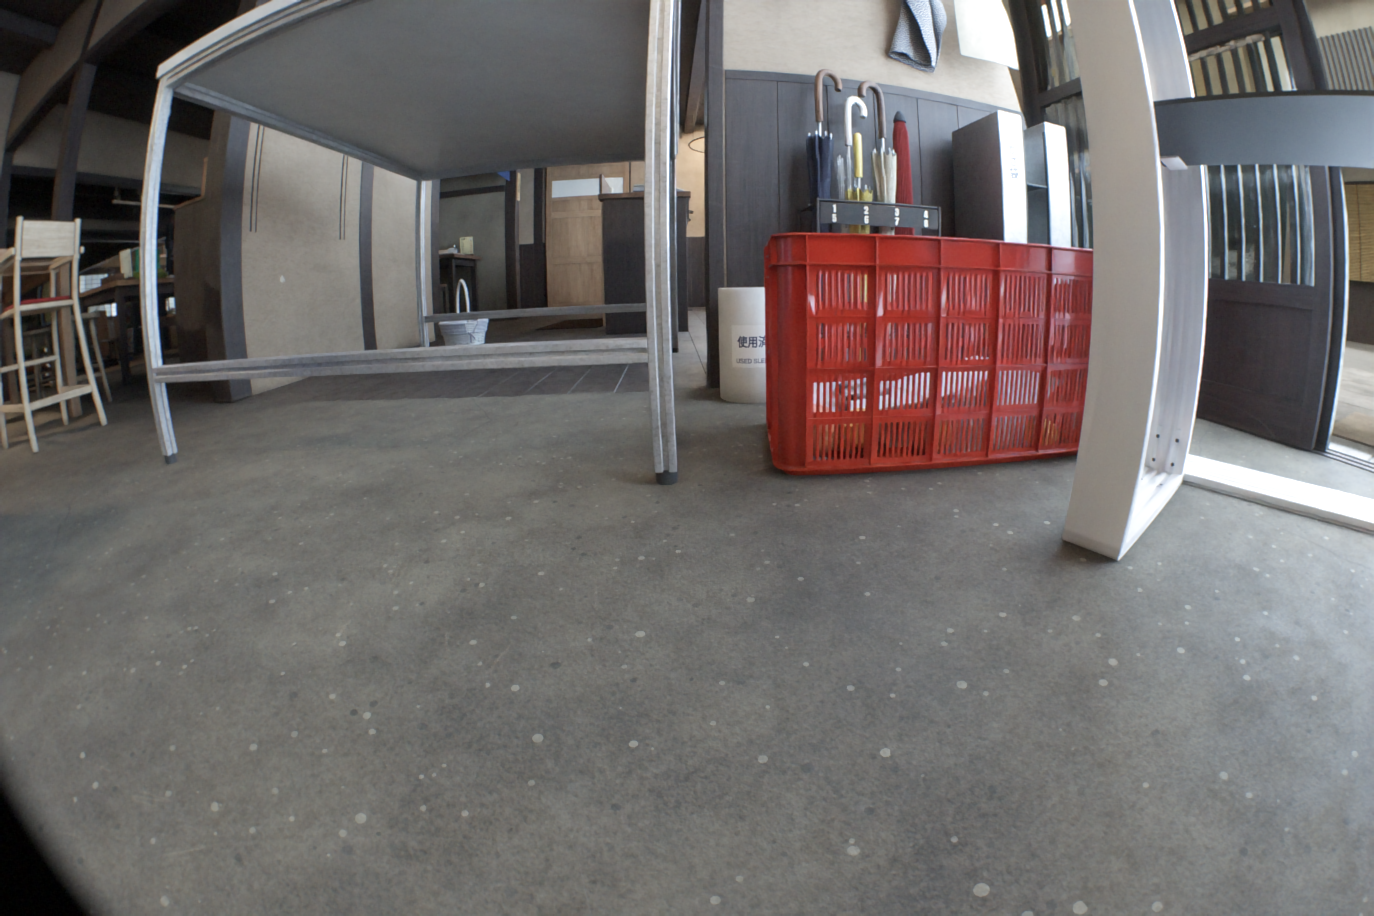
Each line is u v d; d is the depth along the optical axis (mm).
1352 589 226
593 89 1232
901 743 257
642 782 228
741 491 693
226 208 1007
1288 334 650
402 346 2489
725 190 1317
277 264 1352
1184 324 568
